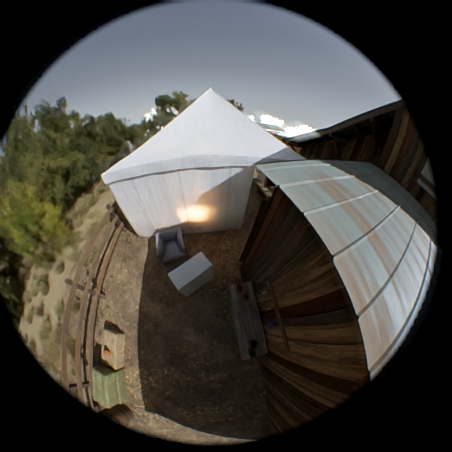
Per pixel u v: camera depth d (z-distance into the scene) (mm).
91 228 3598
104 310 1803
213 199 2886
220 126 2747
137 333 1627
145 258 3072
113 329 1529
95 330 1327
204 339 1723
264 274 1541
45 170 1624
